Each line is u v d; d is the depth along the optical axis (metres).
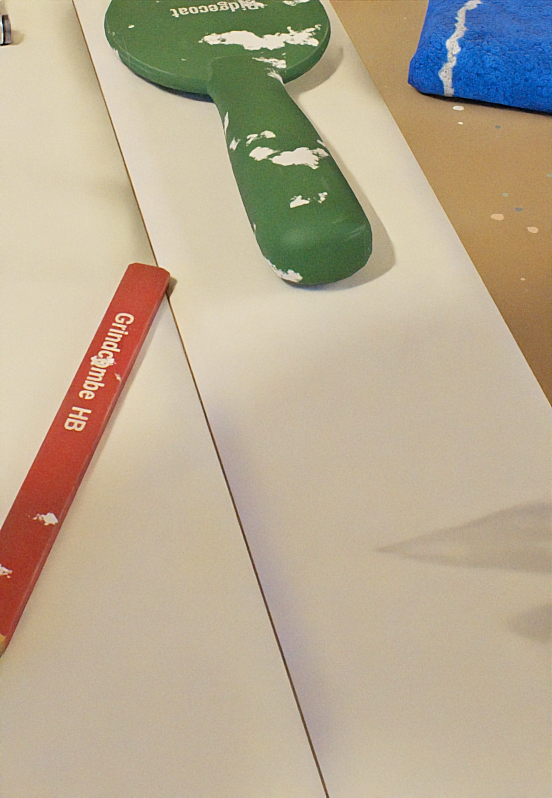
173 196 0.643
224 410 0.554
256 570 0.502
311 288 0.603
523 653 0.480
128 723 0.459
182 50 0.699
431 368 0.571
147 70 0.693
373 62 0.720
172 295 0.598
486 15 0.710
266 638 0.482
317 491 0.527
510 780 0.448
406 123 0.685
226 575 0.500
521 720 0.462
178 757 0.451
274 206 0.602
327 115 0.688
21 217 0.631
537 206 0.644
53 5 0.750
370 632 0.484
